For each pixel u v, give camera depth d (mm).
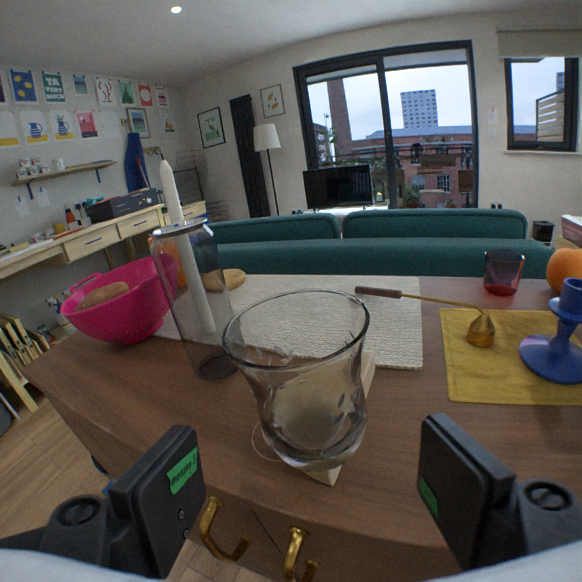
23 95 1493
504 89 1973
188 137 3392
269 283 531
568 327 206
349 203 2884
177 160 3263
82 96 1971
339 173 2778
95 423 254
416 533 134
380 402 243
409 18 1958
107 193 2411
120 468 386
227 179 3502
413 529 137
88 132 2109
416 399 237
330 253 838
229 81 2887
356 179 2744
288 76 2659
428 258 728
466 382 240
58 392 304
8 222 1578
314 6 1741
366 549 183
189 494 72
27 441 1078
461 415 209
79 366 358
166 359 355
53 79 1676
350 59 2412
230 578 592
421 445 81
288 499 172
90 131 2126
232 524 278
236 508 232
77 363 366
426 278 461
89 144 2144
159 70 2438
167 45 1960
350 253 814
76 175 2076
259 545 294
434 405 226
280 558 300
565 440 156
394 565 187
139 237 2677
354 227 946
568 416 172
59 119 1824
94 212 1951
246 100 2881
